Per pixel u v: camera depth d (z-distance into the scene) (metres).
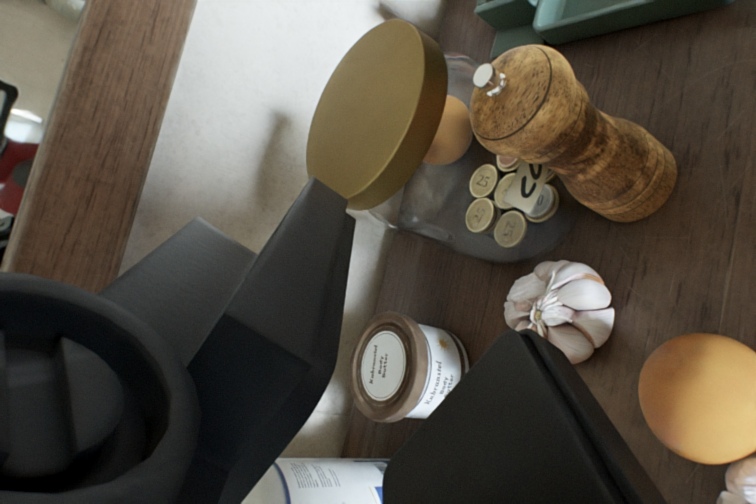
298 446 0.416
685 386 0.195
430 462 0.065
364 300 0.448
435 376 0.319
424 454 0.067
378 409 0.325
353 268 0.439
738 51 0.259
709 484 0.224
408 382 0.310
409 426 0.370
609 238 0.287
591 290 0.263
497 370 0.064
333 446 0.437
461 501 0.055
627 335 0.267
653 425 0.207
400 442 0.373
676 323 0.250
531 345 0.064
